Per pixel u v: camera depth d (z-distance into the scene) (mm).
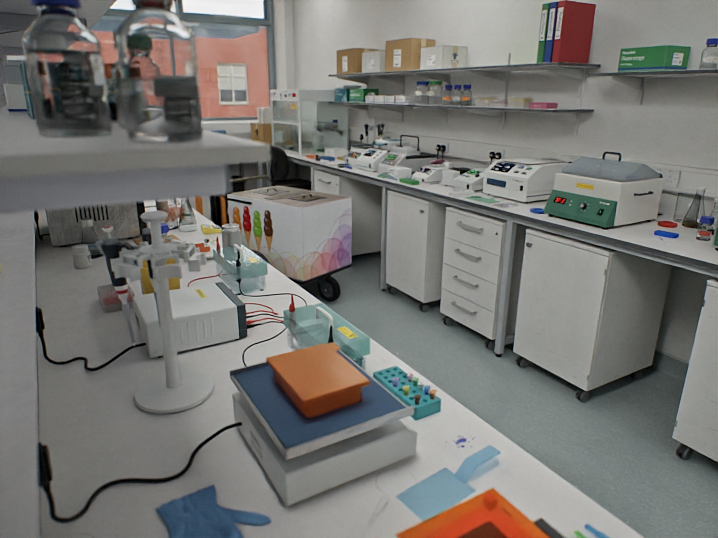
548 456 2303
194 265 997
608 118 3084
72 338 1353
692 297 2809
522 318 2946
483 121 3953
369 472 870
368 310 3839
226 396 1101
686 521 1957
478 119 3994
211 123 6224
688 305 2834
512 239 2936
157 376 1153
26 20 1590
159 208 2387
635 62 2683
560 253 2653
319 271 3847
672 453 2329
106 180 539
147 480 853
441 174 3810
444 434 984
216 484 853
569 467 2236
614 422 2547
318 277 3840
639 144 2948
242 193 4073
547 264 2735
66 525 770
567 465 2248
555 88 3365
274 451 831
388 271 4088
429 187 3592
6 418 641
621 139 3035
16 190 502
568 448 2356
